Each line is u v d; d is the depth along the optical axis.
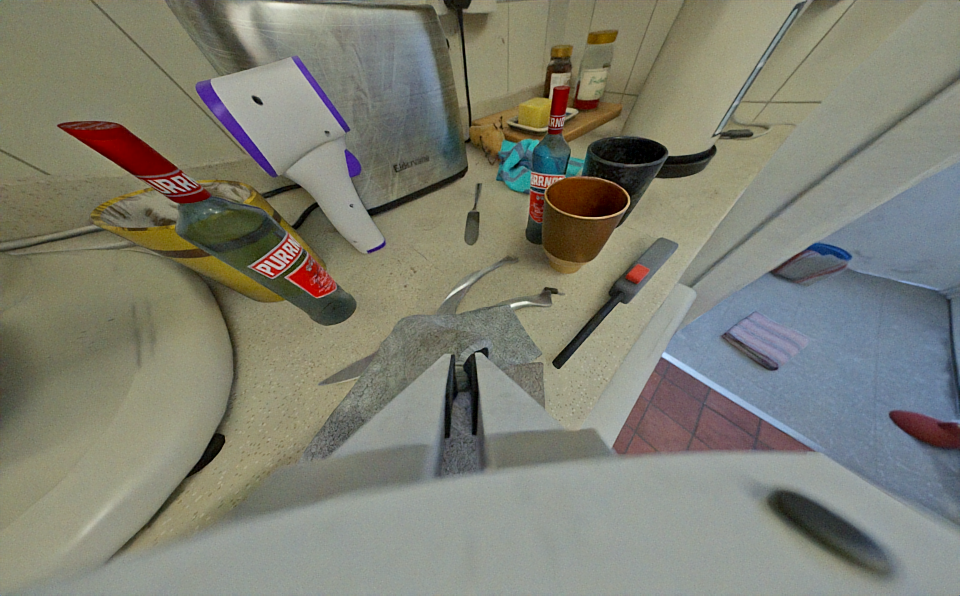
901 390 1.046
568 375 0.194
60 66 0.287
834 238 1.415
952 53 0.422
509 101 0.636
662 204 0.358
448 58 0.322
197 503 0.156
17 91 0.284
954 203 1.198
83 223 0.327
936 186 1.194
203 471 0.166
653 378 1.058
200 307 0.219
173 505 0.157
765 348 1.095
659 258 0.249
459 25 0.439
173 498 0.159
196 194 0.138
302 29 0.228
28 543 0.130
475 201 0.362
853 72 0.461
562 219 0.197
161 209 0.212
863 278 1.403
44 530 0.132
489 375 0.087
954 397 1.036
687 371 1.073
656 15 0.551
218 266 0.203
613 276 0.265
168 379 0.171
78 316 0.203
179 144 0.339
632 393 0.236
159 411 0.159
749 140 0.483
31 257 0.244
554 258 0.243
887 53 0.441
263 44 0.220
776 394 1.021
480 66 0.547
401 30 0.271
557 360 0.186
